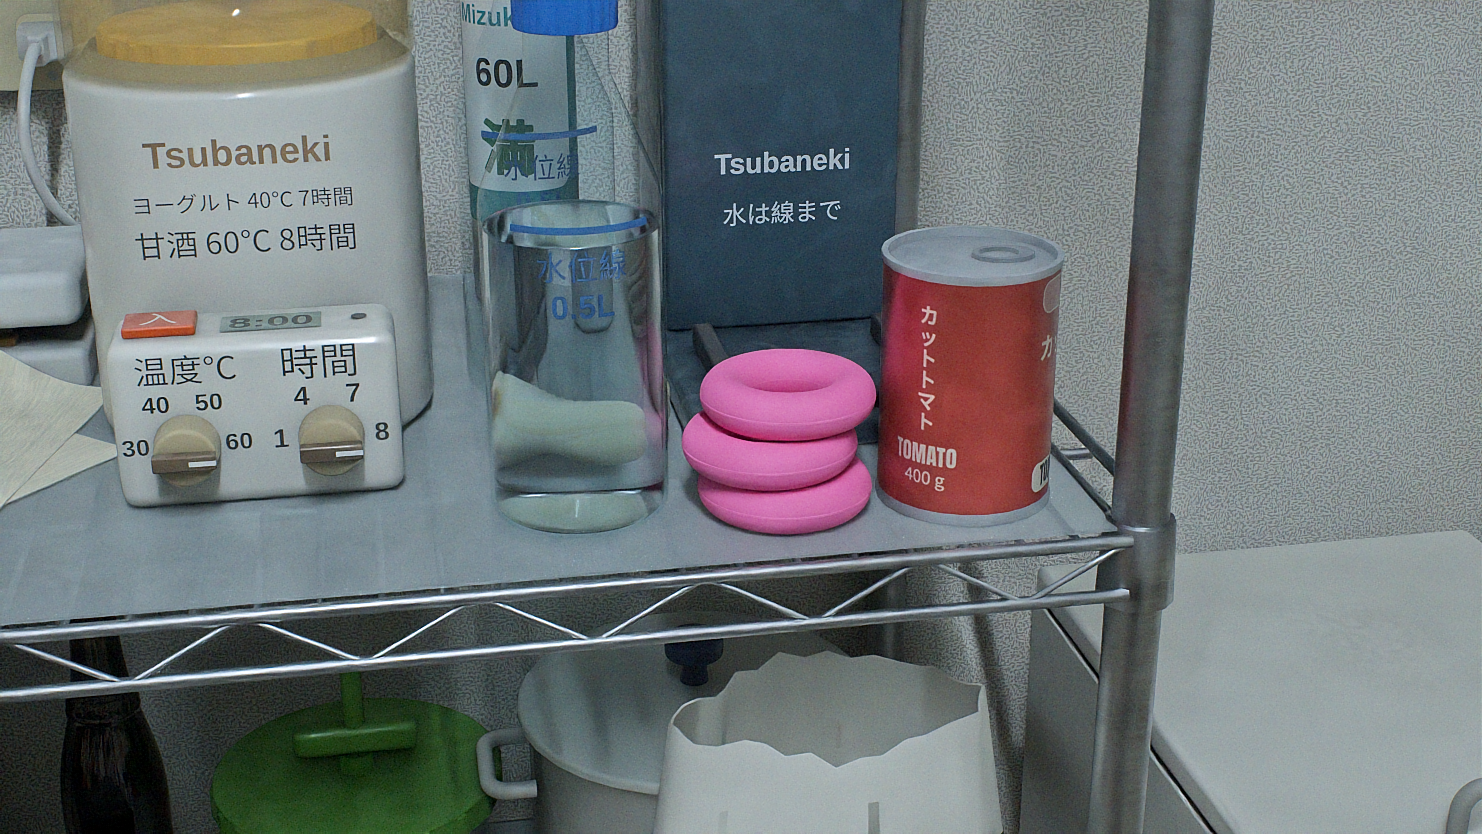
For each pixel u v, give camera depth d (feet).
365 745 3.708
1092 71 3.995
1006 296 2.619
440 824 3.573
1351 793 3.308
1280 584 4.041
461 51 3.735
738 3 3.141
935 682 3.152
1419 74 4.139
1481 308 4.372
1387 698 3.605
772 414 2.642
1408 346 4.371
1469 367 4.421
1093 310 4.189
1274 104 4.099
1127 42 3.987
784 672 3.155
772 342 3.273
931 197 4.025
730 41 3.161
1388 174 4.209
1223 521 4.441
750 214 3.270
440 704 4.223
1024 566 4.382
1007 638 4.441
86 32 3.522
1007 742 4.543
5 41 3.501
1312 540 4.506
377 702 3.981
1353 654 3.762
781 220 3.285
